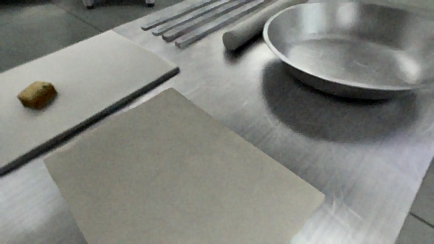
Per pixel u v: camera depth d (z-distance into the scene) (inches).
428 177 20.54
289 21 19.88
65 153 13.15
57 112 15.12
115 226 10.17
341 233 9.63
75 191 11.46
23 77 18.21
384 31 19.20
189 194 11.01
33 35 45.43
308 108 14.79
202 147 12.91
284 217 10.06
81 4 56.12
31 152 13.13
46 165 12.66
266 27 17.64
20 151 13.00
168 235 9.79
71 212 10.70
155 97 16.14
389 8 18.94
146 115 14.94
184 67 18.81
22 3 59.01
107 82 17.13
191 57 19.82
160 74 17.47
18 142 13.48
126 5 54.00
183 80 17.60
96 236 9.92
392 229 9.62
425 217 18.25
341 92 14.14
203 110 14.95
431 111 14.04
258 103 15.37
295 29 20.26
